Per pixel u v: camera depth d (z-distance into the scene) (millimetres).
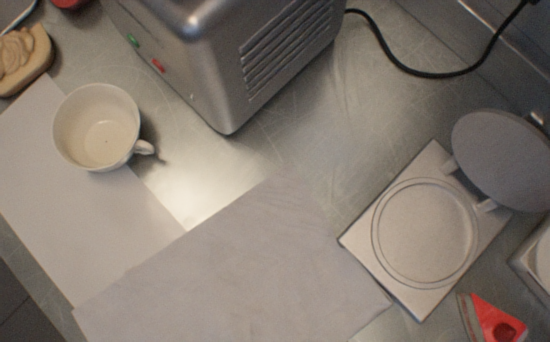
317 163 666
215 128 630
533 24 574
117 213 651
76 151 649
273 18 461
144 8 411
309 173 663
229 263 632
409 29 712
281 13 463
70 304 625
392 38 709
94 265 635
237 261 634
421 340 608
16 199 657
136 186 660
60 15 728
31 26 725
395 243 609
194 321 612
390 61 700
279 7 457
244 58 477
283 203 652
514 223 642
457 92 688
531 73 599
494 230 611
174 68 521
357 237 612
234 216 649
